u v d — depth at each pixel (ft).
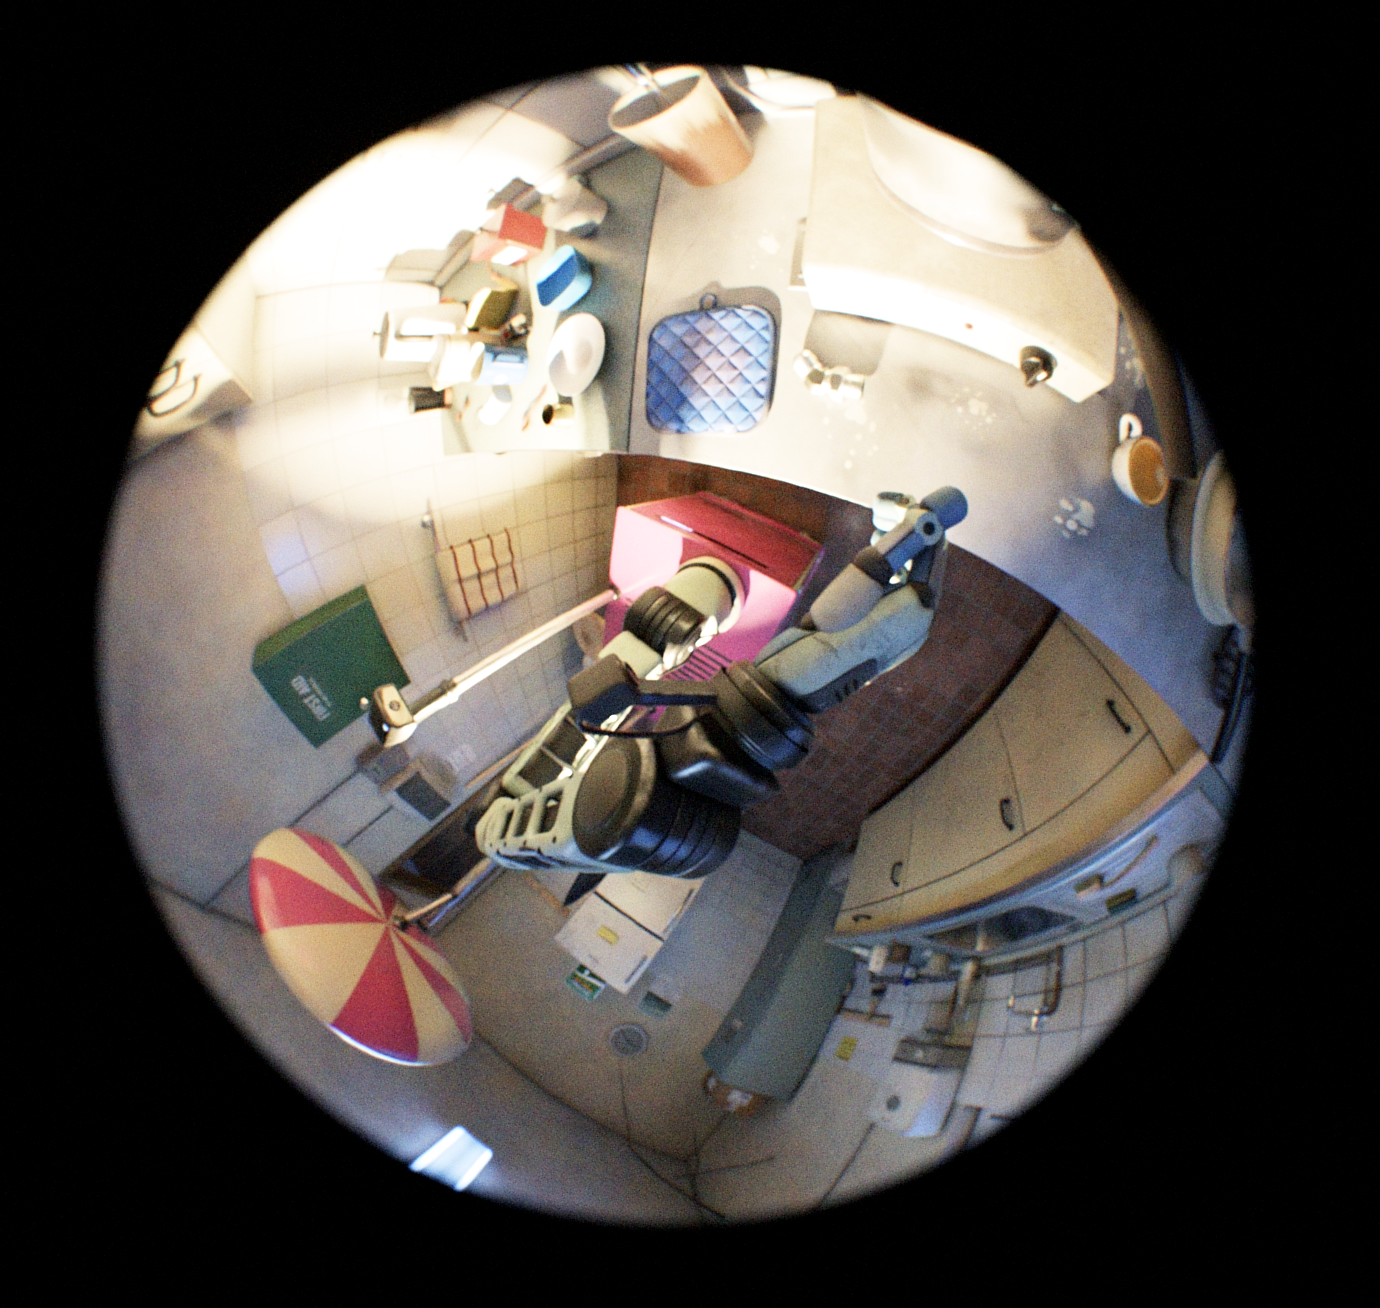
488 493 2.952
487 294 0.832
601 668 0.371
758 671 0.451
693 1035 3.433
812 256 0.347
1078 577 0.455
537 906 5.641
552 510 3.896
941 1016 1.155
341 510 1.597
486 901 5.374
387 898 1.201
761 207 0.345
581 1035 3.163
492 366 1.074
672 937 5.521
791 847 7.266
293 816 1.528
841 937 2.818
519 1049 2.479
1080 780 0.922
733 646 2.553
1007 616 2.381
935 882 2.062
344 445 1.341
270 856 0.463
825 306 0.520
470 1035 0.660
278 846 0.565
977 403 0.465
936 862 2.263
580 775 0.630
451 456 2.341
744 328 0.700
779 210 0.333
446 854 7.426
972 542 0.693
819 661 0.390
